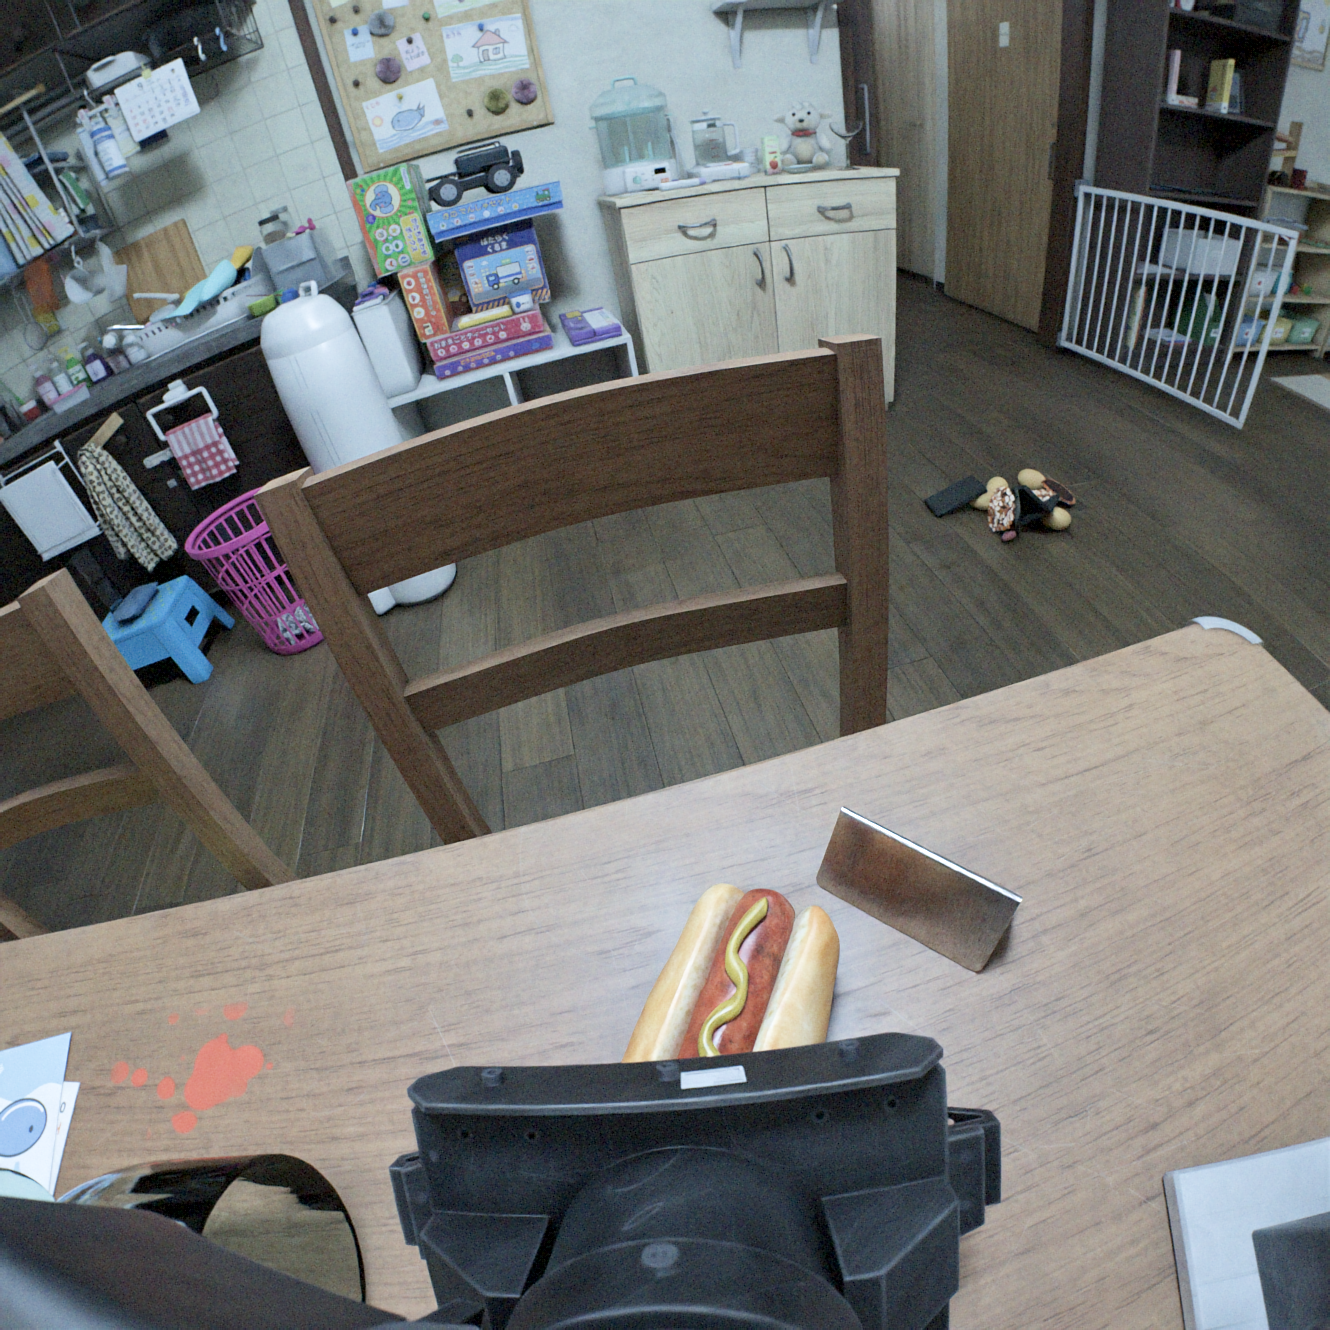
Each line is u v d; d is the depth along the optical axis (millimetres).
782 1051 125
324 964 260
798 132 1604
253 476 1640
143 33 996
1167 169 1900
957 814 270
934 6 2251
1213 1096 166
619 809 300
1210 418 1927
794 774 299
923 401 2192
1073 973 211
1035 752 284
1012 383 2253
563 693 1377
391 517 395
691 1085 113
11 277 1231
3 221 1101
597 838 291
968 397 2185
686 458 419
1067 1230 151
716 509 1812
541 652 484
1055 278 2285
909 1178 110
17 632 364
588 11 1373
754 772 304
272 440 1588
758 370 379
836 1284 94
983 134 2386
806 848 271
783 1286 73
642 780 1185
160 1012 247
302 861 1156
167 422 1419
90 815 489
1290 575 1290
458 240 1544
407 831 1177
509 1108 109
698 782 305
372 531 397
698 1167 107
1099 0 1434
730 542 1683
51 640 370
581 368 2128
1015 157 2275
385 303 1522
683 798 300
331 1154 200
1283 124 1756
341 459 1371
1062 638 1268
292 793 1289
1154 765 266
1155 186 1808
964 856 255
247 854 530
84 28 841
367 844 1167
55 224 1178
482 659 485
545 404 378
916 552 1544
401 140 1517
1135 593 1330
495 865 288
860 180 1549
